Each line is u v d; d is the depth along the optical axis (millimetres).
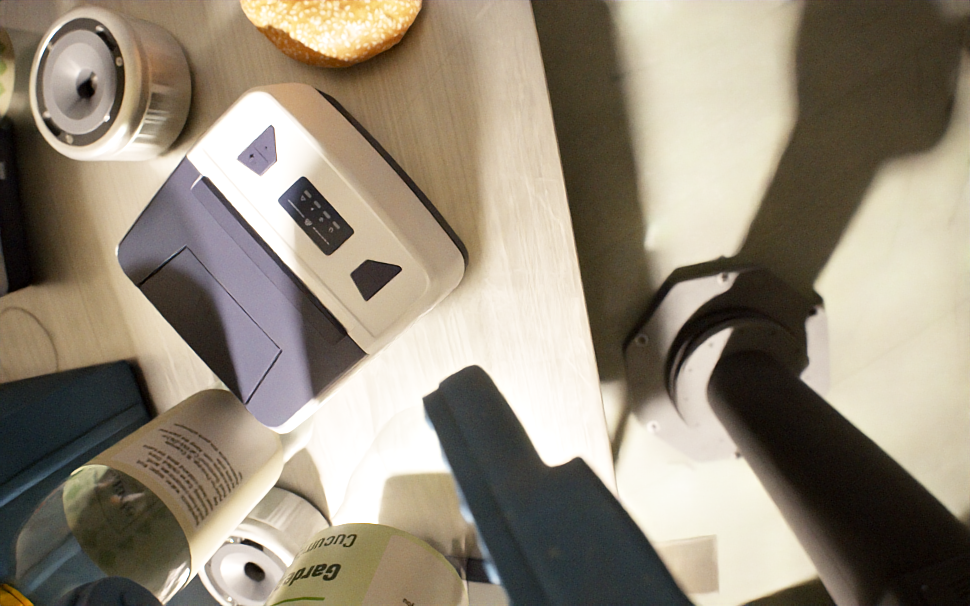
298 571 145
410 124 222
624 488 1228
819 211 1013
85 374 246
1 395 240
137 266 193
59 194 252
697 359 981
